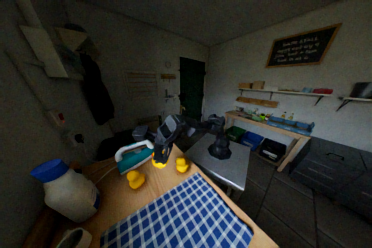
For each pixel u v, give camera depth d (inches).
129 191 15.41
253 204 40.31
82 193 10.66
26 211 9.00
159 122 84.49
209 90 107.99
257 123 59.46
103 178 17.36
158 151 11.85
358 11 32.30
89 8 39.77
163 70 73.12
